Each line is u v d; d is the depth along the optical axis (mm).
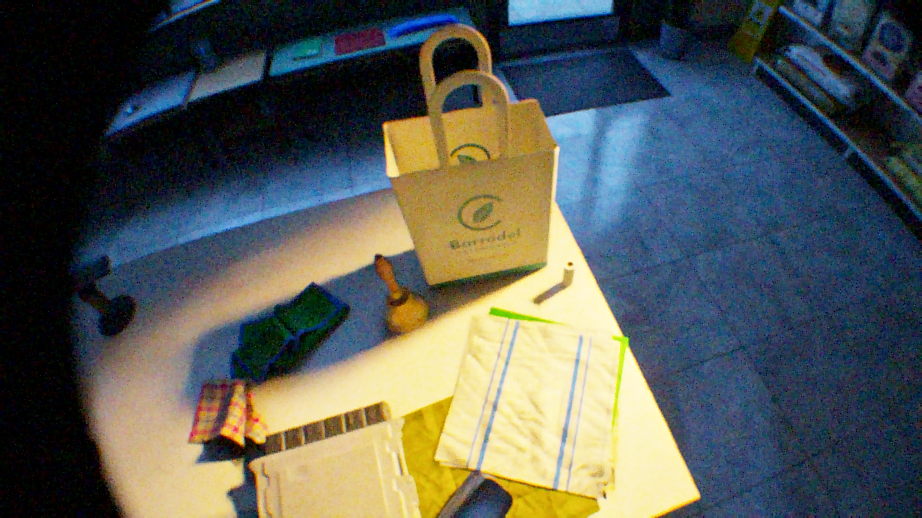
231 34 2139
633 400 634
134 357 652
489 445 590
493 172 544
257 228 814
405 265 766
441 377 650
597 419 613
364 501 514
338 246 789
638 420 617
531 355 667
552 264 771
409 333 691
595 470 571
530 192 593
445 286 733
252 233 806
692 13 2993
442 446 589
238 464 566
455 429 601
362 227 815
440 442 592
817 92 2391
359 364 659
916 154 1935
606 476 564
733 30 3213
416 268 763
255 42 2236
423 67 513
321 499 512
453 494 558
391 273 604
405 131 584
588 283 749
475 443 591
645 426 612
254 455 576
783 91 2679
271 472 527
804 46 2424
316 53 2075
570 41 2950
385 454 546
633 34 3041
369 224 819
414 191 537
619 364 663
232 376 635
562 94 2637
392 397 631
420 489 560
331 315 696
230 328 689
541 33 2830
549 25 2797
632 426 612
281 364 640
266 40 2254
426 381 646
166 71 2122
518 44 2848
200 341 674
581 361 662
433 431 603
